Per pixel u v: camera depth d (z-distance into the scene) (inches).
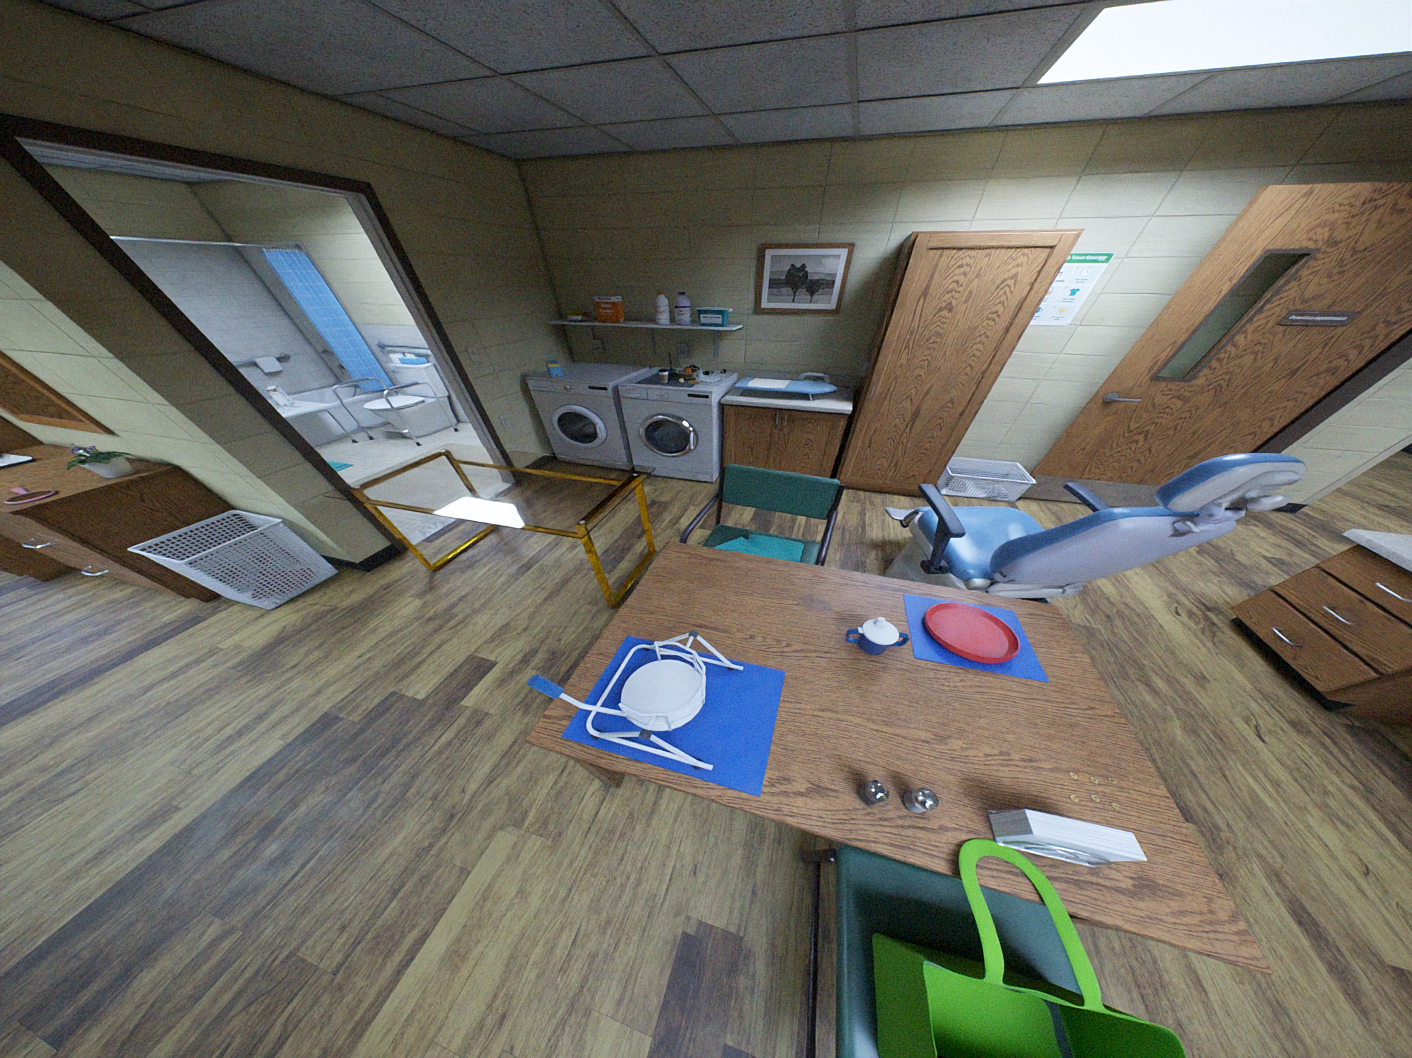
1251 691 61.44
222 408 58.61
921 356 86.24
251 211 122.41
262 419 63.04
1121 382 87.03
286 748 53.22
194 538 72.99
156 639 68.83
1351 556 57.55
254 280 139.23
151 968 36.36
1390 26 42.46
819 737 31.42
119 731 55.04
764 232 92.54
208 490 73.22
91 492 61.07
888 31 43.68
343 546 78.82
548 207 100.36
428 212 78.88
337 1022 33.80
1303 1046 33.05
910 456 105.01
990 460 118.18
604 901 40.43
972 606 43.20
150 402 54.97
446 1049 32.66
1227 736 55.38
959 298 76.82
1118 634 71.10
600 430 114.93
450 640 69.03
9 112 39.77
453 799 48.18
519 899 40.52
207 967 36.43
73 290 45.29
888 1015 23.60
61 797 48.11
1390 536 55.37
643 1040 33.11
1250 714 58.20
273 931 38.44
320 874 42.10
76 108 42.93
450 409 162.17
